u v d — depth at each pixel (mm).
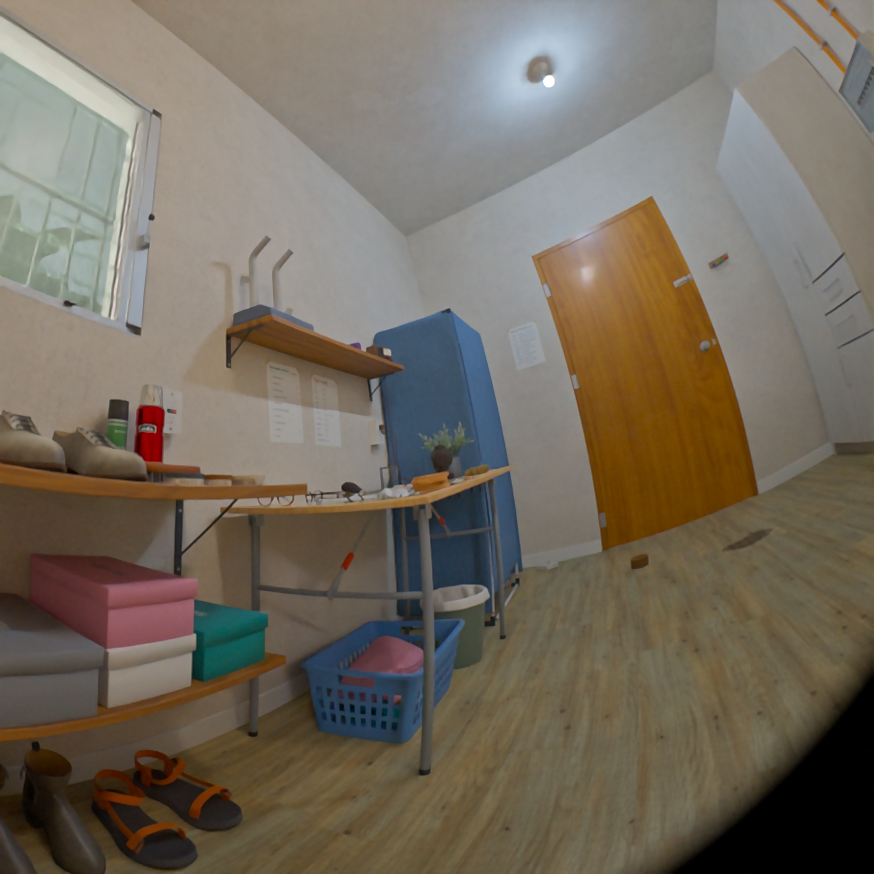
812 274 797
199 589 895
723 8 1440
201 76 2147
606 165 2425
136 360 1151
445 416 1741
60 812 242
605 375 1906
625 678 338
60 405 935
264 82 2367
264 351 1554
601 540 1400
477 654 801
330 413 1671
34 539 723
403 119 2531
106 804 299
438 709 582
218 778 435
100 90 1630
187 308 1381
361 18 2019
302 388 1615
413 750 431
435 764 354
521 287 2624
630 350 1842
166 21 2085
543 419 2090
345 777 389
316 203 2462
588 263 2300
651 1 1629
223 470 1164
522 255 2716
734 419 1112
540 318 2420
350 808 281
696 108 1929
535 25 1916
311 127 2619
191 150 1795
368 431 1821
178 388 1204
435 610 965
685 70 1923
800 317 905
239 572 1002
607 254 2211
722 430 1147
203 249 1571
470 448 1576
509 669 662
